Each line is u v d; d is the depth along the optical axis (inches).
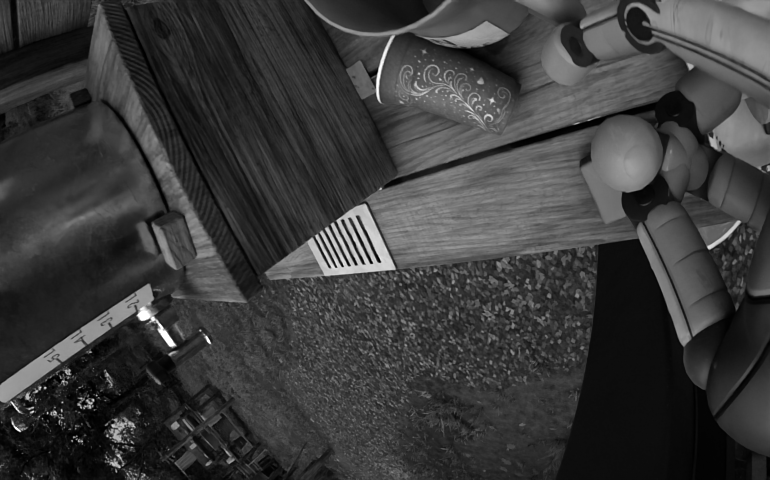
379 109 14.07
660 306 8.15
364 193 13.35
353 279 72.07
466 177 12.93
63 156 7.97
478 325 55.14
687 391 5.68
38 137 7.98
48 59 15.09
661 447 4.51
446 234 14.88
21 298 6.79
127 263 9.24
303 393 127.70
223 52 10.15
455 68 9.12
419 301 62.12
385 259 18.01
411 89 10.02
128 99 8.65
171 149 8.70
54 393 335.68
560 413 49.67
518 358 51.93
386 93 10.58
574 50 3.45
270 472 298.75
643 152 2.26
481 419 65.71
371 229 17.65
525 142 11.01
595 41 2.93
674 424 4.78
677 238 2.34
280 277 26.72
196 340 13.31
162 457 188.68
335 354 93.51
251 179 10.25
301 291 88.58
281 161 11.05
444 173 13.53
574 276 39.15
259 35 11.20
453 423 71.57
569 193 10.23
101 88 9.96
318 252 21.61
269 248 10.31
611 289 12.30
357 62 13.36
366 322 76.38
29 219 7.02
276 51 11.60
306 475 135.92
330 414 121.23
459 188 13.38
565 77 4.06
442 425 76.74
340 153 12.84
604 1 6.31
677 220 2.41
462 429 72.06
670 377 5.86
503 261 46.48
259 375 154.10
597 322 11.77
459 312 56.77
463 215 13.84
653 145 2.22
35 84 15.21
